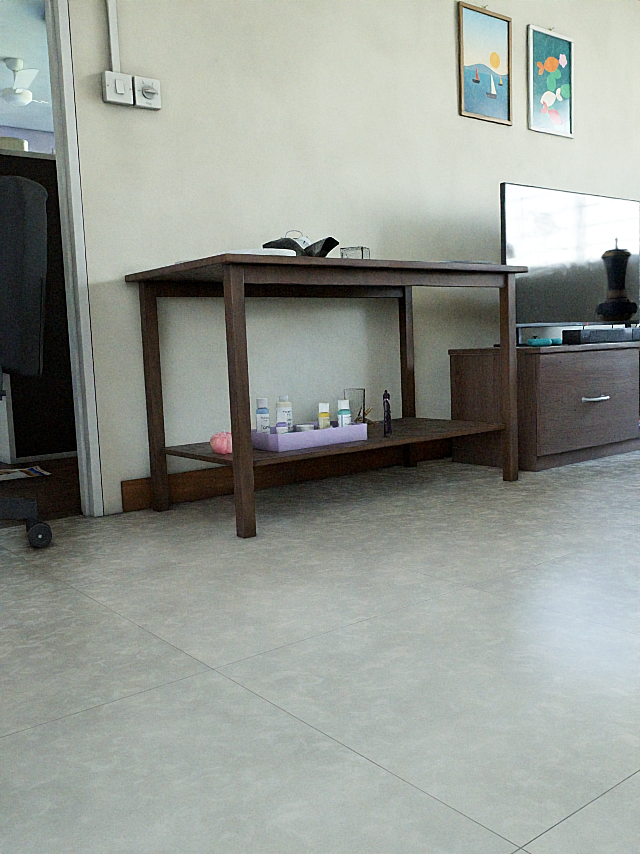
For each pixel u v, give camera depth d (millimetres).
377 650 1315
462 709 1094
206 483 2698
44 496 2869
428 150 3261
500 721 1056
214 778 945
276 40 2782
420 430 2694
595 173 3974
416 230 3245
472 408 3165
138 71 2479
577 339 3091
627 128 4122
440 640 1347
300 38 2843
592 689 1139
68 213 2405
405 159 3186
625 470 2910
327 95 2931
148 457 2575
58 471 3464
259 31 2738
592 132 3939
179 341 2619
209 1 2615
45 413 3836
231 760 985
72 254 2411
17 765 994
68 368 3892
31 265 2059
